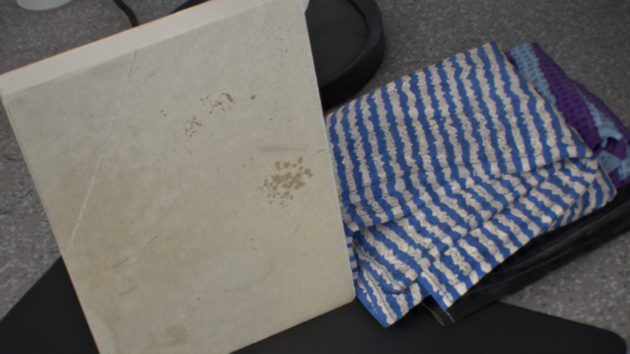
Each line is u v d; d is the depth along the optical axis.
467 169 0.706
